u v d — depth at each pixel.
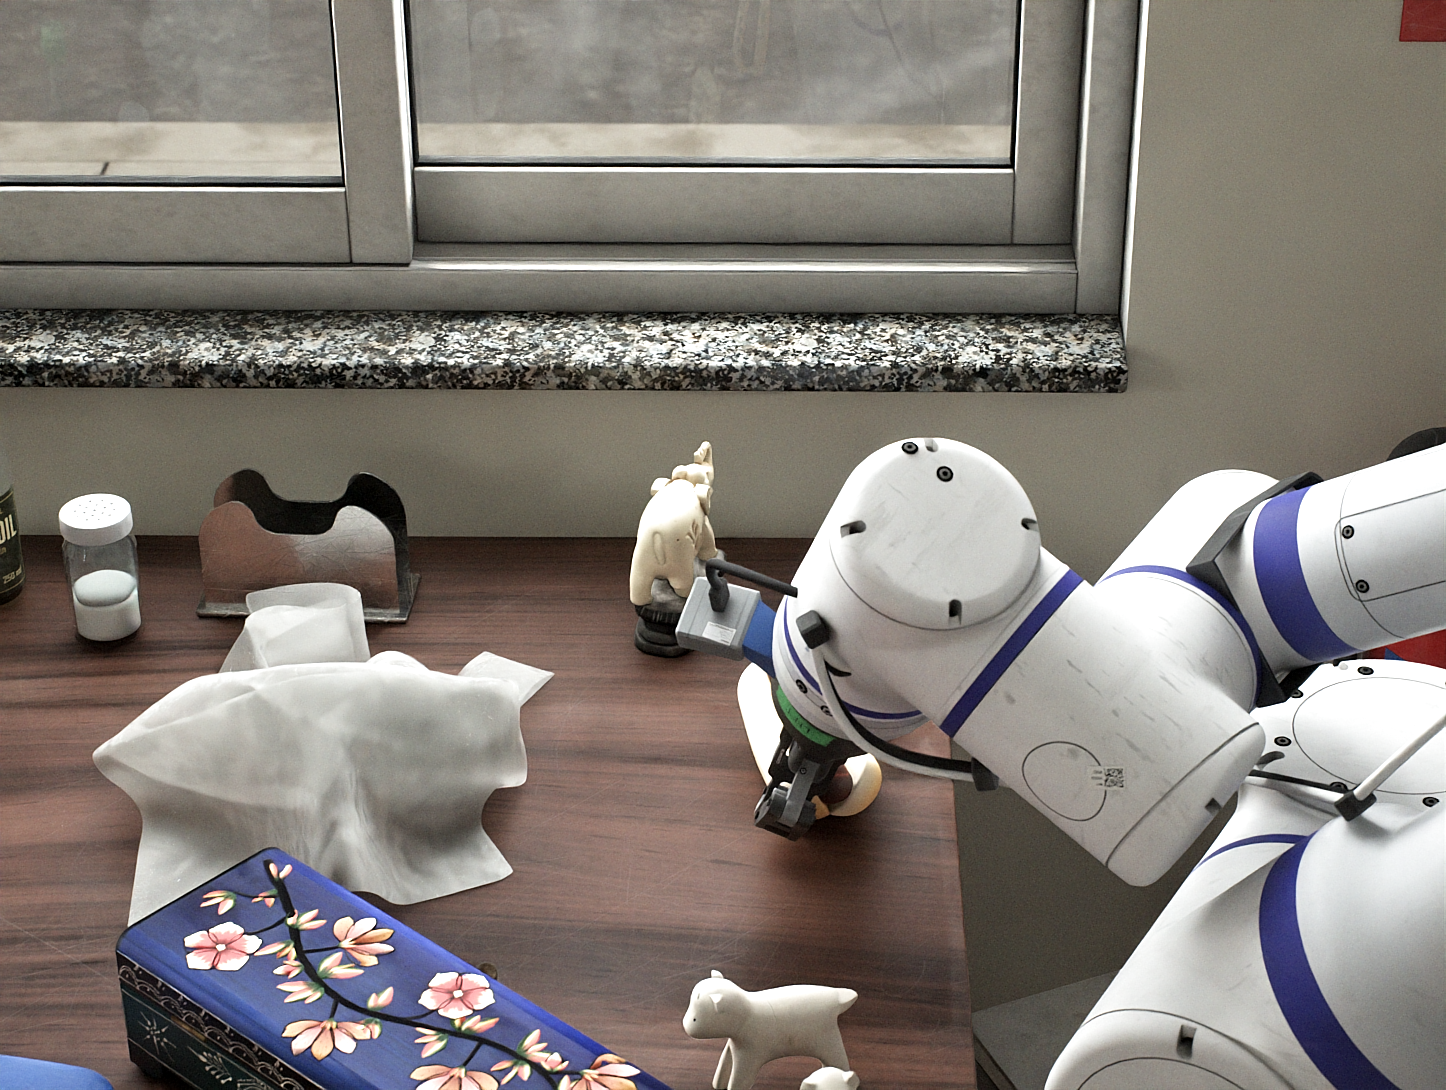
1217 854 1.601
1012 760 1.480
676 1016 1.639
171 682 1.917
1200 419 2.064
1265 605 1.534
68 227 2.064
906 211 2.080
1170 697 1.466
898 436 2.077
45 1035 1.630
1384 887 1.415
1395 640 1.528
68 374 2.029
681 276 2.065
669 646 1.936
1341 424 2.064
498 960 1.681
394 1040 1.493
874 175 2.068
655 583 1.956
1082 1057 1.483
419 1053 1.484
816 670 1.513
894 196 2.075
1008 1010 1.894
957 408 2.065
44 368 2.027
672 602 1.937
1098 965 2.300
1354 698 1.673
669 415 2.073
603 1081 1.466
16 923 1.711
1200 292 2.017
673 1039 1.623
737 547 2.051
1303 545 1.519
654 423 2.076
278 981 1.532
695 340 2.044
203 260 2.074
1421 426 2.063
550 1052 1.484
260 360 2.024
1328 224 1.990
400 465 2.098
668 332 2.054
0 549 1.965
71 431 2.091
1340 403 2.056
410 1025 1.502
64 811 1.801
